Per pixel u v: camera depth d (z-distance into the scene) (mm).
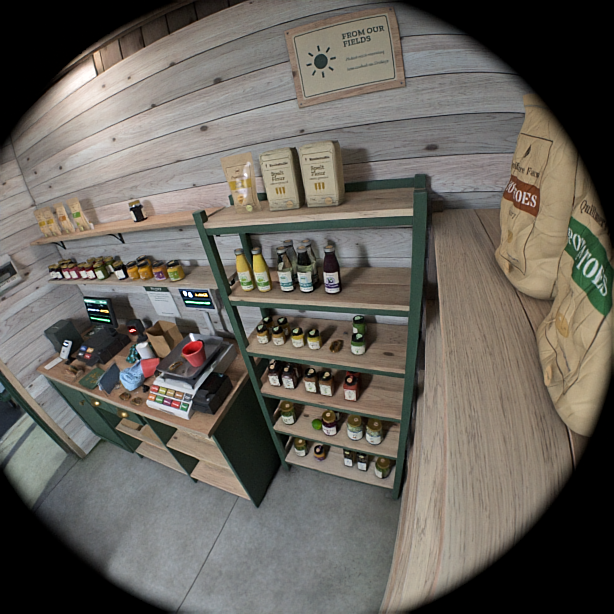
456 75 702
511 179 487
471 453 266
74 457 2196
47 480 2010
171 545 1551
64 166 1460
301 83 860
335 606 1178
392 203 774
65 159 1427
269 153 837
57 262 1962
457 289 511
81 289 2130
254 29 810
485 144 775
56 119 1290
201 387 1321
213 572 1401
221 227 960
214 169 1157
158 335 1700
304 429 1552
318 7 714
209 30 849
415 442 994
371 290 979
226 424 1340
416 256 770
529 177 404
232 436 1392
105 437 2156
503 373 337
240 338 1253
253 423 1580
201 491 1836
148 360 1546
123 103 1120
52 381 1880
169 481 1928
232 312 1176
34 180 1630
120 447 2108
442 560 195
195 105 1027
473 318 436
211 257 1048
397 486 1490
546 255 399
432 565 416
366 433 1390
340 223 800
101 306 1789
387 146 886
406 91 777
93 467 2095
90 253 1816
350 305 943
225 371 1504
